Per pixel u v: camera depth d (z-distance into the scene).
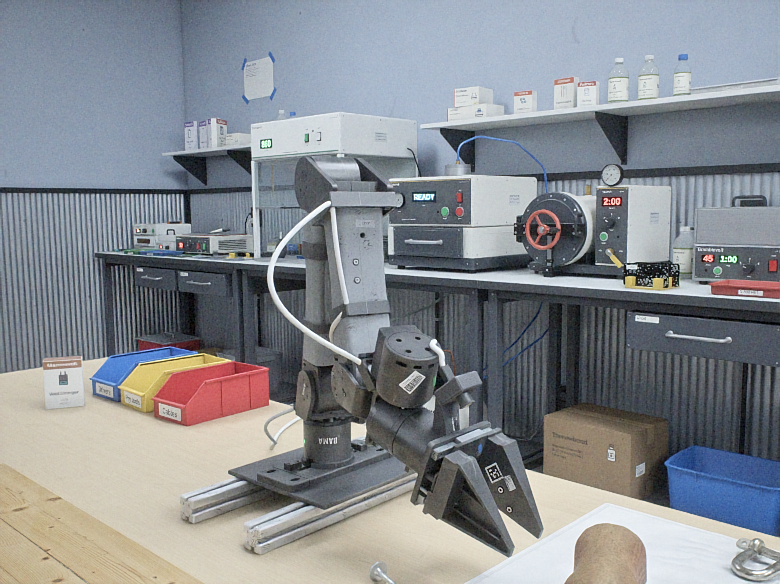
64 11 4.403
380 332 0.809
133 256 4.236
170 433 1.318
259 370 1.472
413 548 0.863
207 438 1.287
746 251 2.238
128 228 4.762
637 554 0.693
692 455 2.545
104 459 1.183
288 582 0.787
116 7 4.623
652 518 0.937
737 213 2.246
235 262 3.567
